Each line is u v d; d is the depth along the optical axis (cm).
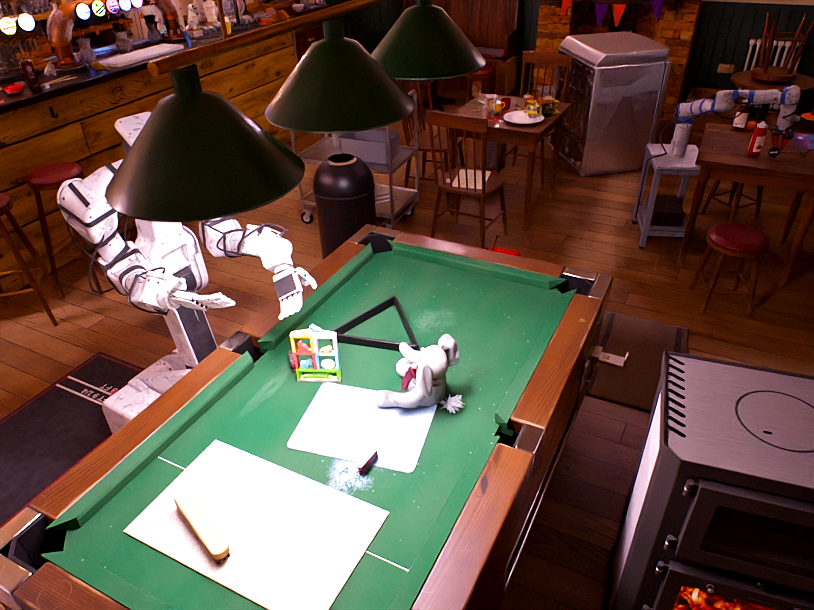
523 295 233.3
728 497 140.1
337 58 128.2
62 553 143.9
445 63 159.0
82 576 138.9
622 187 496.4
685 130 380.5
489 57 672.0
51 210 401.6
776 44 575.0
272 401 189.8
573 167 531.0
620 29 618.9
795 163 341.0
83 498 156.7
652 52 465.8
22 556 148.7
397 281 244.3
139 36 630.4
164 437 173.3
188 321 226.5
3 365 333.6
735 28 591.0
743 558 151.2
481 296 233.7
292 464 168.9
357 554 145.0
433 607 130.3
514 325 217.9
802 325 339.9
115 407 248.9
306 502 157.7
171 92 464.3
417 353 179.4
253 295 382.8
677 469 143.7
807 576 146.8
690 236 379.1
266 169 101.0
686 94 640.3
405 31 160.8
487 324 218.9
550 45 640.4
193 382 192.2
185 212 94.9
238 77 522.5
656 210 405.4
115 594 135.0
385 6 739.3
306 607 134.8
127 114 435.0
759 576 150.7
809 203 340.1
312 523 152.5
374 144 408.2
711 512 144.4
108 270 198.8
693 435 148.9
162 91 458.4
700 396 159.9
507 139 412.0
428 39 159.2
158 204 95.4
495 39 695.9
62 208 181.5
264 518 154.1
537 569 225.4
